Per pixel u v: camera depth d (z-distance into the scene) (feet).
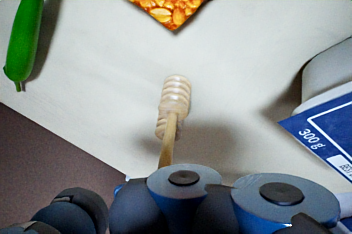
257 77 0.539
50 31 0.513
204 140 0.771
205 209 0.195
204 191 0.206
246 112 0.638
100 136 0.836
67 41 0.528
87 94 0.664
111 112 0.716
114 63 0.561
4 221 1.359
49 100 0.709
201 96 0.611
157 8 0.391
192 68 0.543
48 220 0.264
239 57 0.503
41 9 0.425
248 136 0.722
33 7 0.410
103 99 0.672
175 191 0.209
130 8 0.449
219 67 0.531
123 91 0.635
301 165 0.816
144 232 0.202
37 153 1.600
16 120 1.550
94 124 0.780
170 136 0.493
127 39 0.504
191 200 0.198
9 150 1.473
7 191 1.409
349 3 0.394
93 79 0.613
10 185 1.429
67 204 0.289
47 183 1.600
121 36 0.500
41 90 0.677
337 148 0.458
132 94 0.639
